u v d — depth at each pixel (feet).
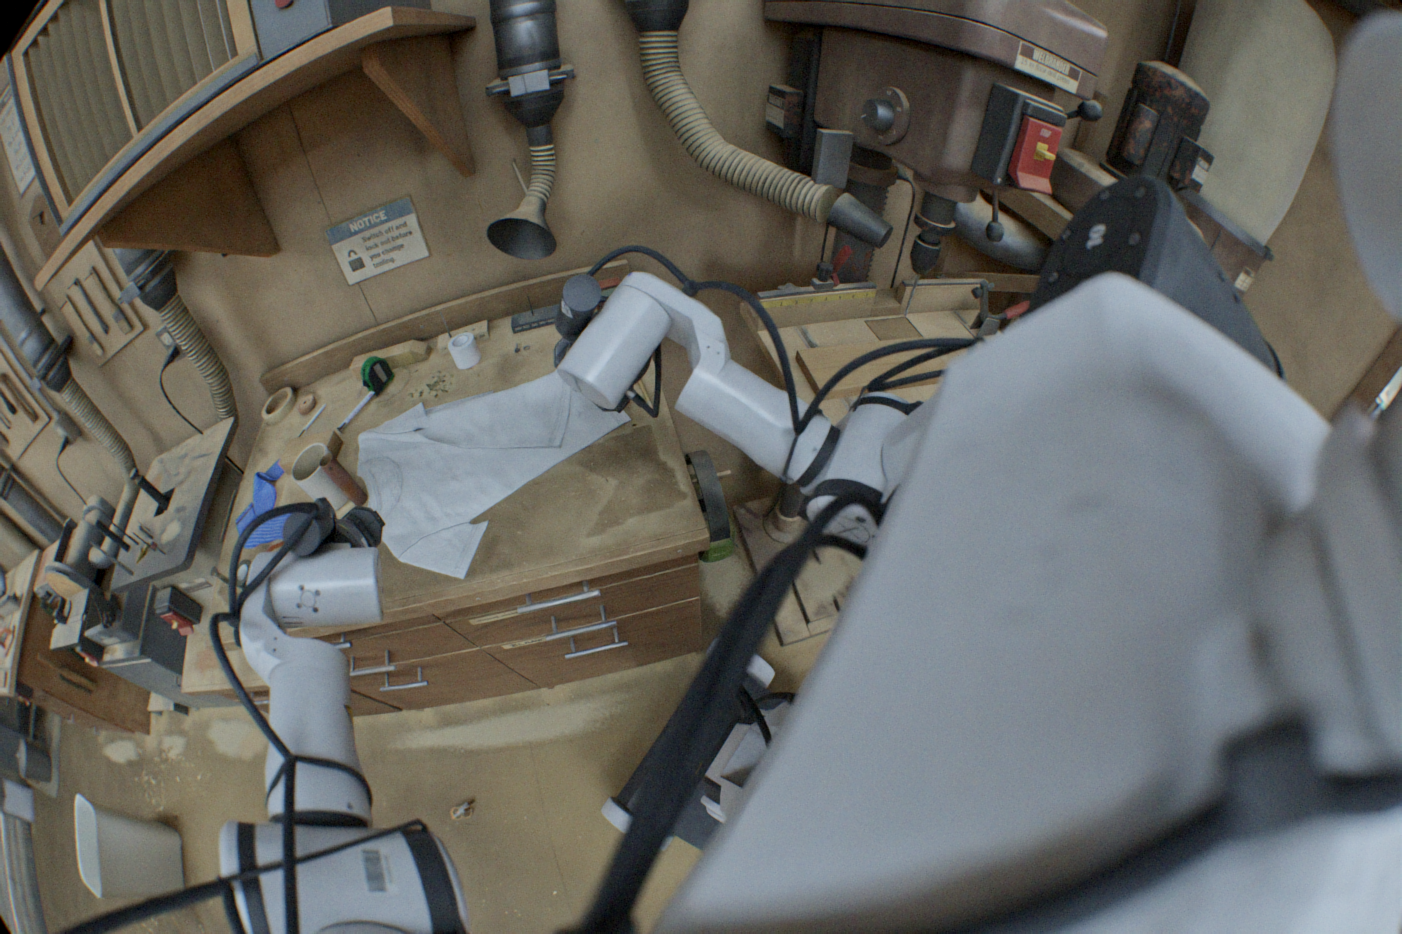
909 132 1.421
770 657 4.545
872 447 1.233
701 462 2.733
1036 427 0.274
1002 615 0.201
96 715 1.833
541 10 1.348
